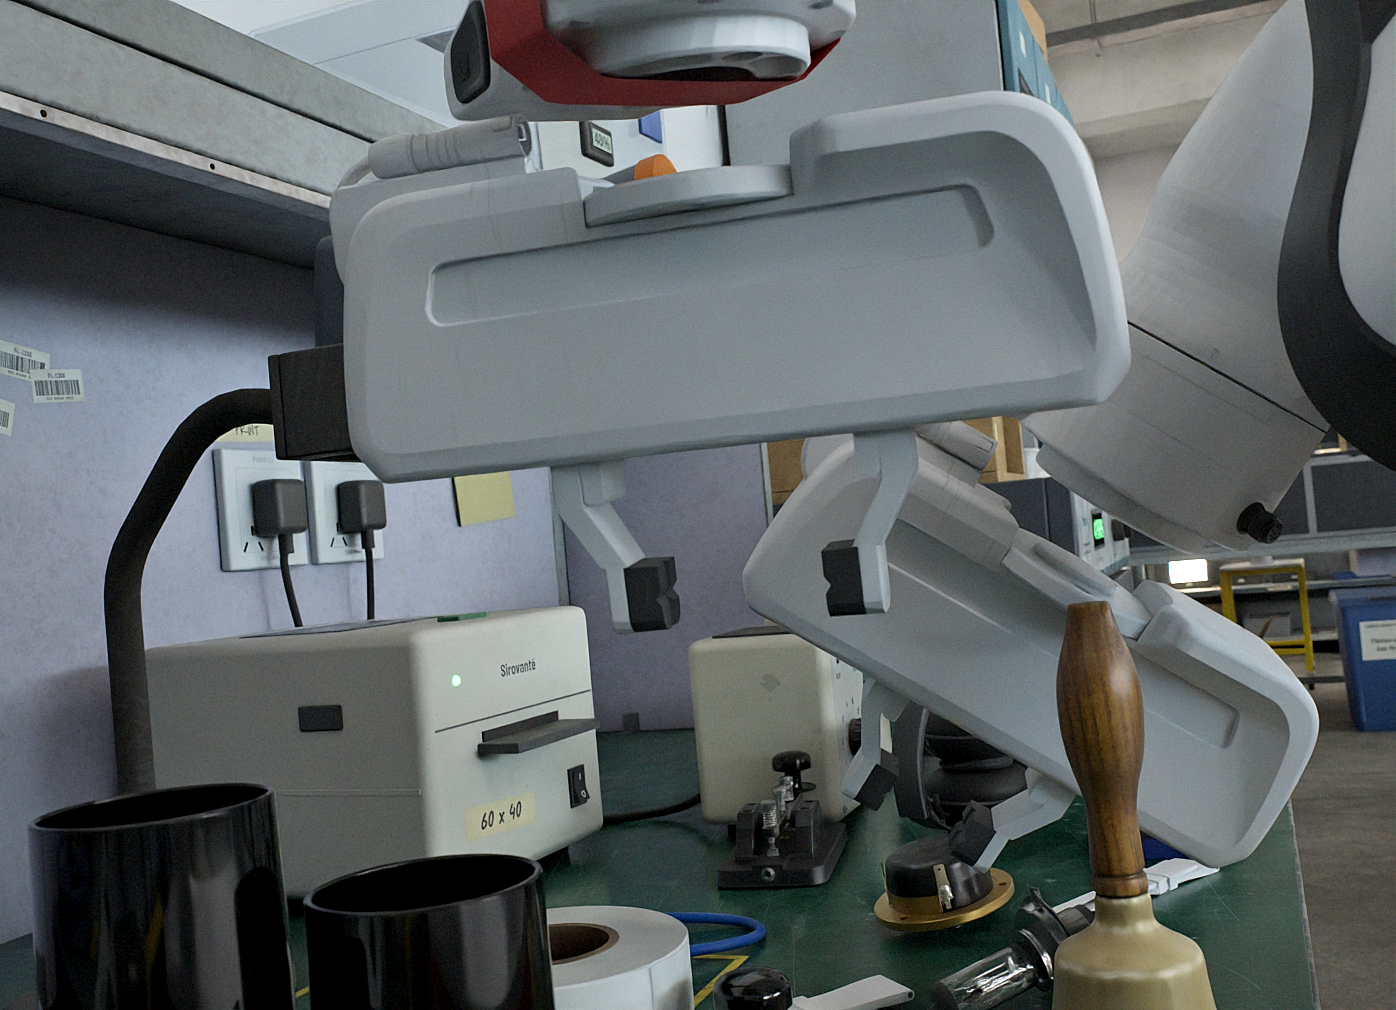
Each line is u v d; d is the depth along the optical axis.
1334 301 0.322
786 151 2.159
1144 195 8.896
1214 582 8.734
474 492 1.296
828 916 0.682
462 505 1.271
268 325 1.046
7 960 0.741
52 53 0.577
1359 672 5.469
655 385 0.346
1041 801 0.490
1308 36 0.414
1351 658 5.483
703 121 2.145
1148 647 0.465
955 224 0.327
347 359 0.365
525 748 0.767
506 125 0.361
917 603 0.475
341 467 1.099
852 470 0.469
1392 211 0.313
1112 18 6.398
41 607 0.827
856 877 0.753
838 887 0.736
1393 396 0.316
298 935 0.738
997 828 0.496
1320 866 3.613
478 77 0.383
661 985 0.427
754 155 2.179
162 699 0.814
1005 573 0.468
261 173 0.697
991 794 0.806
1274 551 6.013
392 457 0.365
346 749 0.755
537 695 0.831
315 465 1.068
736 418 0.342
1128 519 0.445
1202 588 8.491
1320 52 0.343
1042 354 0.323
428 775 0.735
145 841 0.293
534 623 0.836
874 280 0.331
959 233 0.327
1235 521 0.437
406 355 0.361
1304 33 0.415
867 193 0.329
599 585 1.445
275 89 0.710
